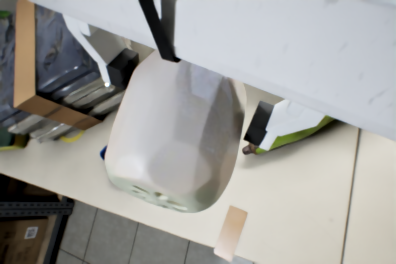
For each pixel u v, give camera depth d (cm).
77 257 154.2
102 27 10.1
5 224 135.8
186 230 33.1
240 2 7.0
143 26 9.1
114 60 13.7
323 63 7.3
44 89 34.0
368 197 25.8
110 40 13.4
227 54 8.5
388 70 6.7
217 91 12.1
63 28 34.9
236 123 12.8
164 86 11.7
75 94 36.2
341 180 27.1
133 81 13.0
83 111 41.9
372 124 8.2
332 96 8.0
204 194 11.6
